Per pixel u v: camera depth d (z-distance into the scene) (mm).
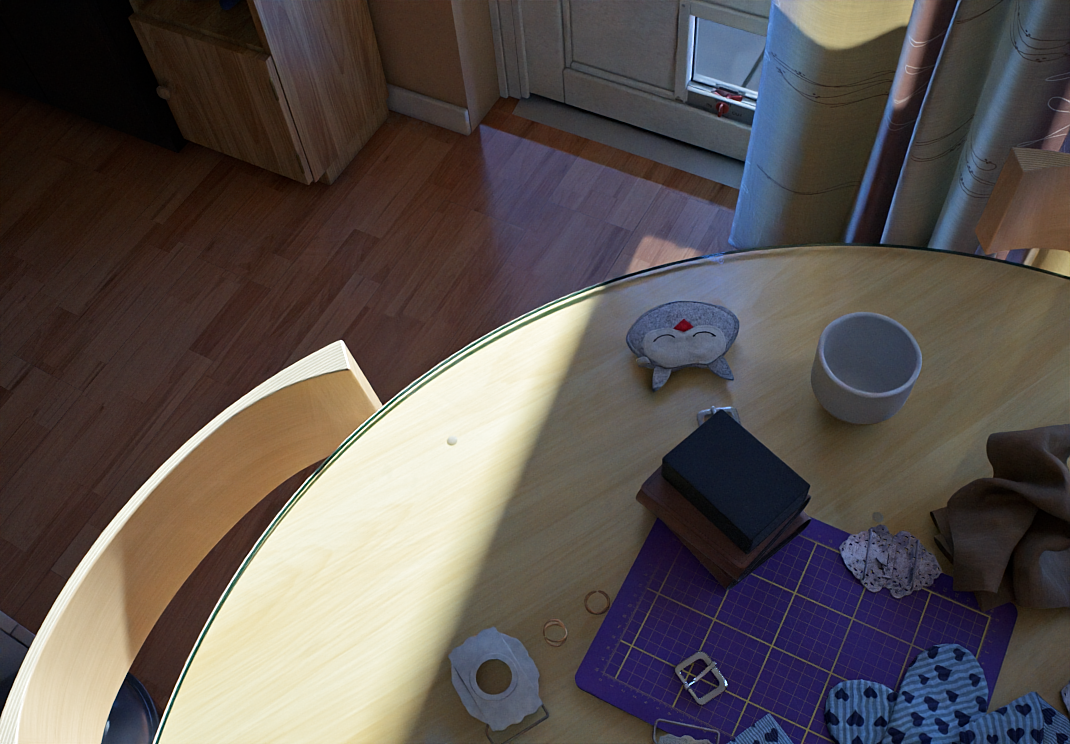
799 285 1026
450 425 969
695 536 837
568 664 839
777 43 1542
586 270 2004
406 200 2138
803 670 813
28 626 1688
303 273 2053
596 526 903
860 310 1005
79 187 2236
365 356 1934
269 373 1929
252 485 1016
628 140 2176
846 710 788
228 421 956
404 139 2235
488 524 912
